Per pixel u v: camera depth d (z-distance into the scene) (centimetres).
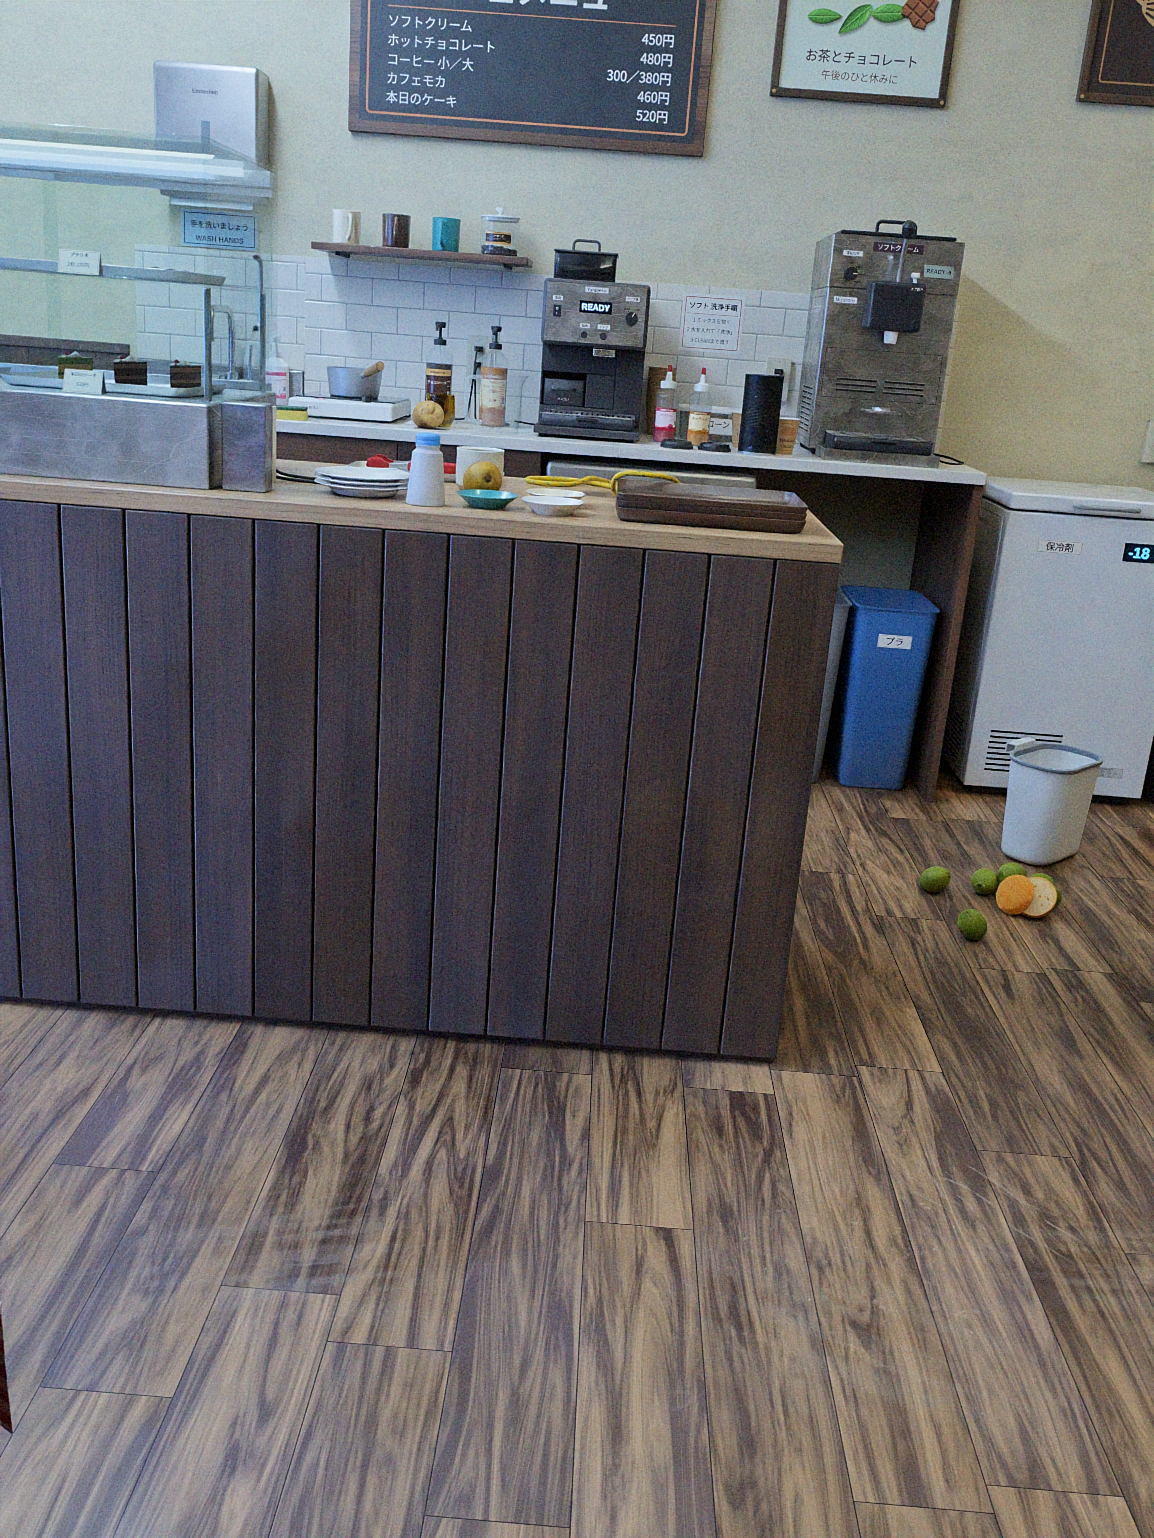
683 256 400.9
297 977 236.3
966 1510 150.6
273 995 237.5
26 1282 174.3
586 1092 226.9
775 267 401.0
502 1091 225.3
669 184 395.3
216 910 233.1
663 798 224.3
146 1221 187.4
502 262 383.4
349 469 231.4
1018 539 372.5
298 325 409.3
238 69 378.4
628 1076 232.7
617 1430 157.9
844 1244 193.4
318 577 216.8
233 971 236.4
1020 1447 159.9
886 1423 161.9
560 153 393.9
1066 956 292.7
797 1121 223.1
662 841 226.5
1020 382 408.1
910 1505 150.7
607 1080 231.0
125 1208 189.8
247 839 229.0
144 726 223.7
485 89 387.4
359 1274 180.2
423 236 401.8
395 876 230.1
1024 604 377.7
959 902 317.3
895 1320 179.1
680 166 393.8
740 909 229.7
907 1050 248.4
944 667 375.3
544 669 218.6
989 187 392.6
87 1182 194.7
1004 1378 170.4
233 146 384.1
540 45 383.6
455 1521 144.4
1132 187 391.4
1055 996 273.9
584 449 359.1
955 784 404.2
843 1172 210.3
